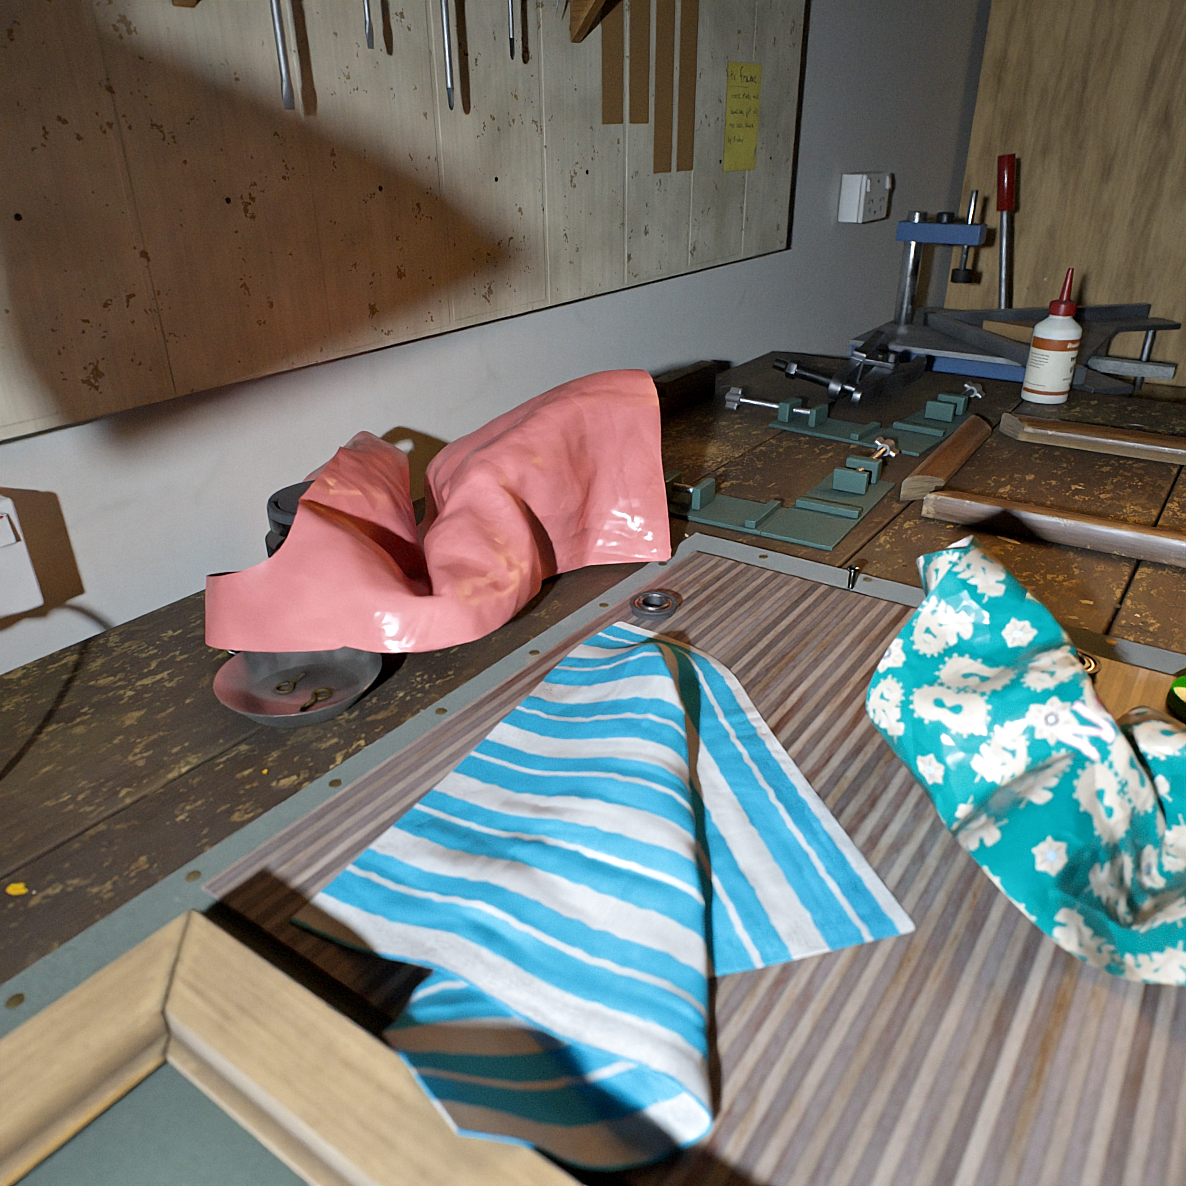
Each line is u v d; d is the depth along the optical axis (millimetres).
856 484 881
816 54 1371
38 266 560
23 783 512
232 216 652
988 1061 349
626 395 724
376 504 668
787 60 1232
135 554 697
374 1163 285
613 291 1108
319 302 730
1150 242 1866
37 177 547
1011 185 1642
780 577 718
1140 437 976
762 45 1171
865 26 1481
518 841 447
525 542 646
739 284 1360
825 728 540
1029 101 1893
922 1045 355
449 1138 291
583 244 980
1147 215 1853
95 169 572
